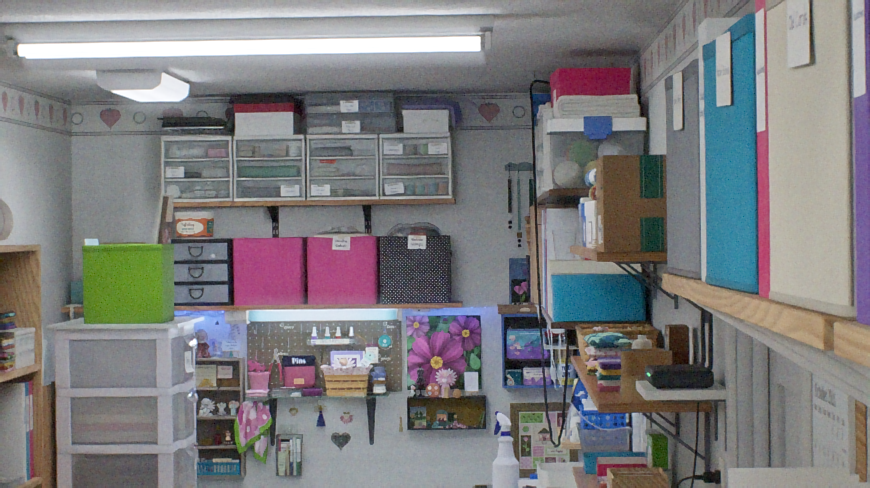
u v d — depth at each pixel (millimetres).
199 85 7522
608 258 4262
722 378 4078
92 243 7050
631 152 6166
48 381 6970
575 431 7215
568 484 6002
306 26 5145
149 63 6500
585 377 5007
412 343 8181
